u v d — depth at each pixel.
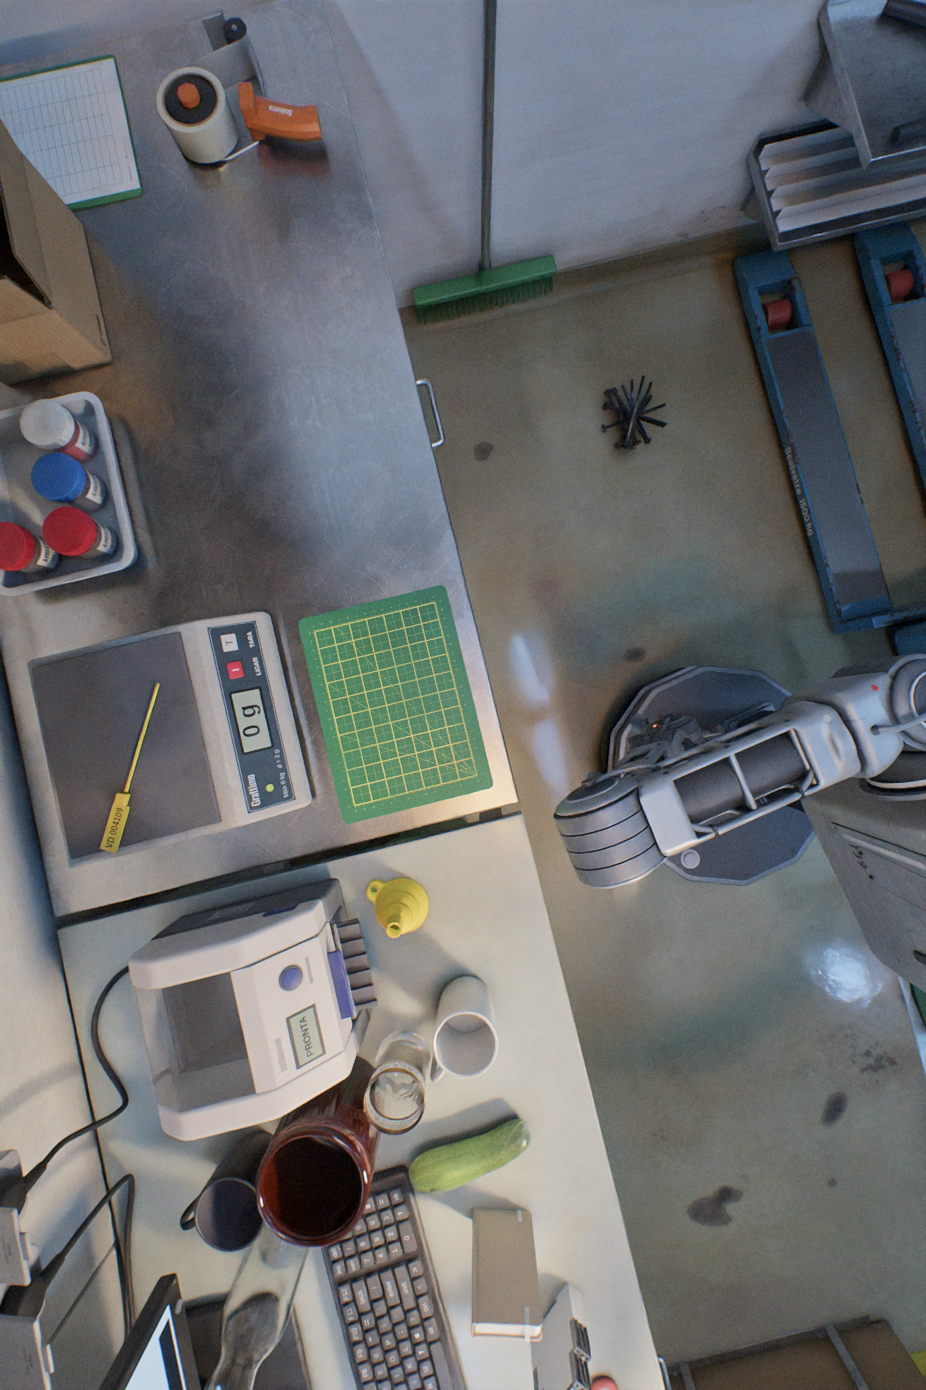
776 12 1.110
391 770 0.797
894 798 0.604
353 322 0.834
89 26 0.884
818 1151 1.632
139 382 0.830
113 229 0.842
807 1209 1.624
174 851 0.795
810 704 0.600
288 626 0.811
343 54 1.003
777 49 1.183
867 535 1.637
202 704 0.728
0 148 0.661
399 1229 0.748
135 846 0.719
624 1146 1.635
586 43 1.082
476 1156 0.738
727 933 1.664
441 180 1.291
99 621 0.812
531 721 1.699
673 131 1.312
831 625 1.710
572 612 1.715
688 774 0.591
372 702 0.802
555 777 1.690
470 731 0.799
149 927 0.790
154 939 0.705
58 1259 0.614
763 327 1.671
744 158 1.437
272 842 0.795
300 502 0.820
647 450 1.740
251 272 0.838
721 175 1.472
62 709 0.721
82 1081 0.784
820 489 1.645
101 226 0.843
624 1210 1.626
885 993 1.654
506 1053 0.779
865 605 1.627
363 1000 0.718
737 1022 1.651
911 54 1.105
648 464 1.738
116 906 0.931
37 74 0.852
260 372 0.830
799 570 1.719
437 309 1.617
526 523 1.730
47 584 0.775
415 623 0.807
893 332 1.669
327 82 0.853
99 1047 0.777
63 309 0.734
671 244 1.675
